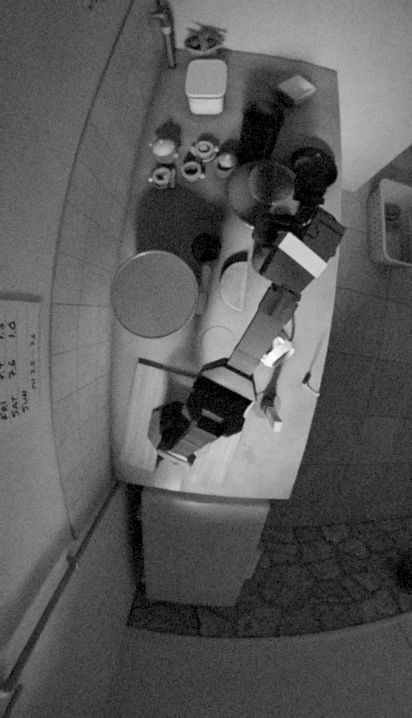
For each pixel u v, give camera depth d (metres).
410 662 0.630
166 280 0.520
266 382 0.732
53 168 0.308
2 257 0.265
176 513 0.892
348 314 1.558
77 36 0.199
